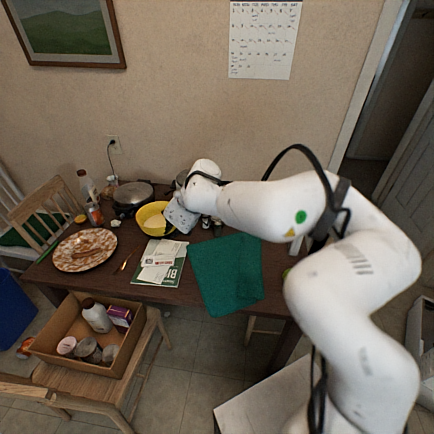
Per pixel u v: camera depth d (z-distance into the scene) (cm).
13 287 140.3
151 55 107.9
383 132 320.6
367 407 23.9
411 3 237.1
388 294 24.6
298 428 27.4
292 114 115.7
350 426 26.2
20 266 184.4
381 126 316.1
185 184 56.2
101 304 101.3
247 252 105.8
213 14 95.4
